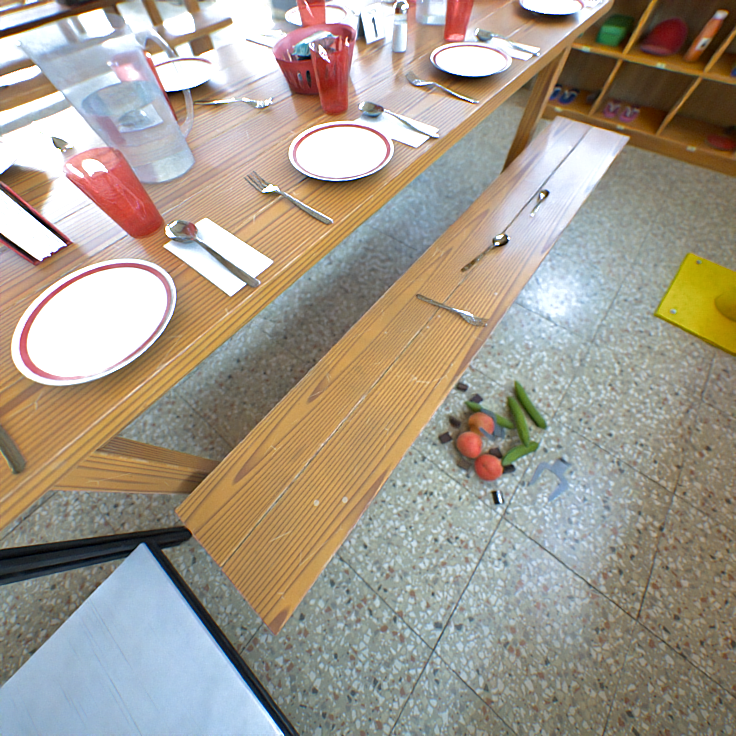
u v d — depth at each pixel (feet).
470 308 2.378
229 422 3.482
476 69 2.236
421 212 5.159
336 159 1.717
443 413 3.474
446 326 2.303
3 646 2.589
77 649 1.999
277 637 2.575
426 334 2.272
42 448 0.991
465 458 3.234
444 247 2.705
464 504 3.023
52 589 2.770
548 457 3.219
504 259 2.619
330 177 1.578
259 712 1.841
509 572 2.752
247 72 2.346
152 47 5.193
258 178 1.679
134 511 3.062
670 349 3.802
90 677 1.933
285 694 2.409
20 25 5.889
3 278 1.360
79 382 1.031
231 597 2.711
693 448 3.231
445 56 2.318
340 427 1.952
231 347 3.963
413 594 2.692
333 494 1.763
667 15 5.230
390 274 4.505
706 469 3.129
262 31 2.735
